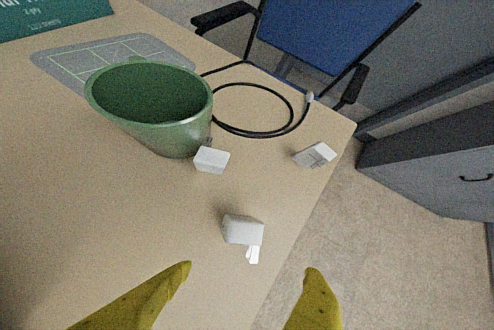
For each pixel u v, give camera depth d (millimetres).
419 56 830
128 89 126
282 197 195
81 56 206
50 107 172
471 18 659
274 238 172
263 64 1159
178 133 111
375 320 804
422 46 794
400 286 909
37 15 196
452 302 945
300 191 204
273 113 251
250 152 210
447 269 1032
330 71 632
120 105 126
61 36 214
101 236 138
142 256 139
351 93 424
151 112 166
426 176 912
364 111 1245
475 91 754
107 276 129
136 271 134
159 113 175
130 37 241
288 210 190
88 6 226
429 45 780
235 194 182
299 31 559
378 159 1069
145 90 137
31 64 187
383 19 458
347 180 1138
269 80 282
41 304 114
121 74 113
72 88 185
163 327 124
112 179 158
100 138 172
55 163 152
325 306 51
